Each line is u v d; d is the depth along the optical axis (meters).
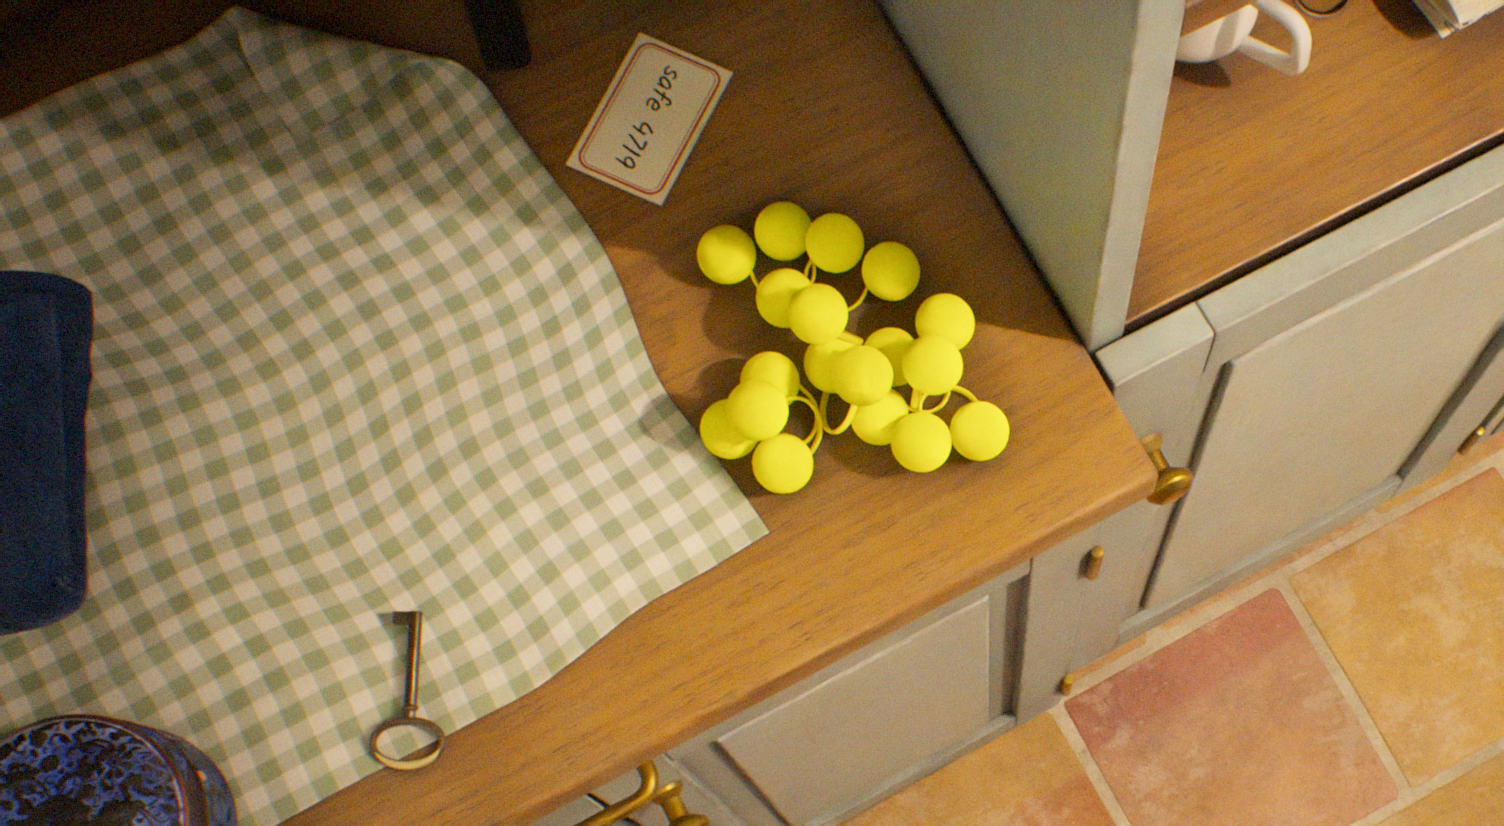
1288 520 1.614
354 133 0.951
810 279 0.951
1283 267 0.974
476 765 0.883
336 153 0.948
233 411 0.911
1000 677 1.487
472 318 0.932
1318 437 1.360
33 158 0.936
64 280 0.908
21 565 0.855
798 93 0.974
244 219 0.935
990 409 0.913
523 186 0.950
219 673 0.883
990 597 1.202
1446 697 1.831
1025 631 1.317
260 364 0.918
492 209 0.946
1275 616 1.839
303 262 0.933
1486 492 1.883
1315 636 1.838
